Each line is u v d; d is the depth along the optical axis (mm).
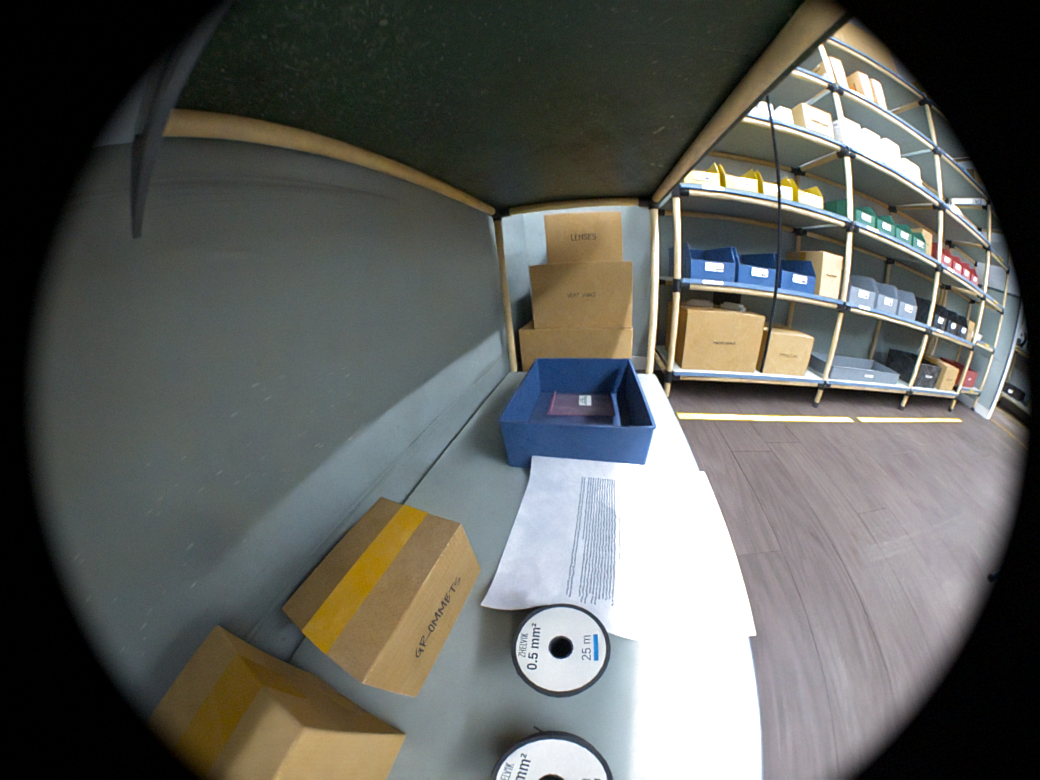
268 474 237
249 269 194
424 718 149
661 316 1343
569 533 384
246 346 209
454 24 86
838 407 846
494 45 120
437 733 135
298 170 211
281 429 261
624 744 116
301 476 287
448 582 253
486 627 258
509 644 237
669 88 169
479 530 404
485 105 226
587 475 486
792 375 889
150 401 101
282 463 259
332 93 127
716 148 774
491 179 513
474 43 114
